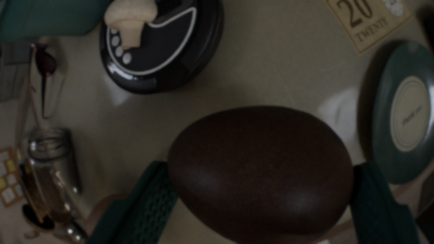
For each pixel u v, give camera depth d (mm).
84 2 134
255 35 148
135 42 136
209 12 126
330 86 141
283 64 148
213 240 204
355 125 140
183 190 52
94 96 205
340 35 129
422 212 775
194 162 50
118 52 150
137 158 203
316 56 139
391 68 109
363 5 112
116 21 118
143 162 202
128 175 214
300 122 51
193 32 131
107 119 205
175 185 56
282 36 143
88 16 157
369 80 129
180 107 177
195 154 51
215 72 163
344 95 138
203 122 60
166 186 67
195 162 50
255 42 149
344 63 133
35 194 326
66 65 214
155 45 141
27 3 60
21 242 524
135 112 191
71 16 132
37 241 753
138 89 153
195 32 131
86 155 234
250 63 154
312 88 145
